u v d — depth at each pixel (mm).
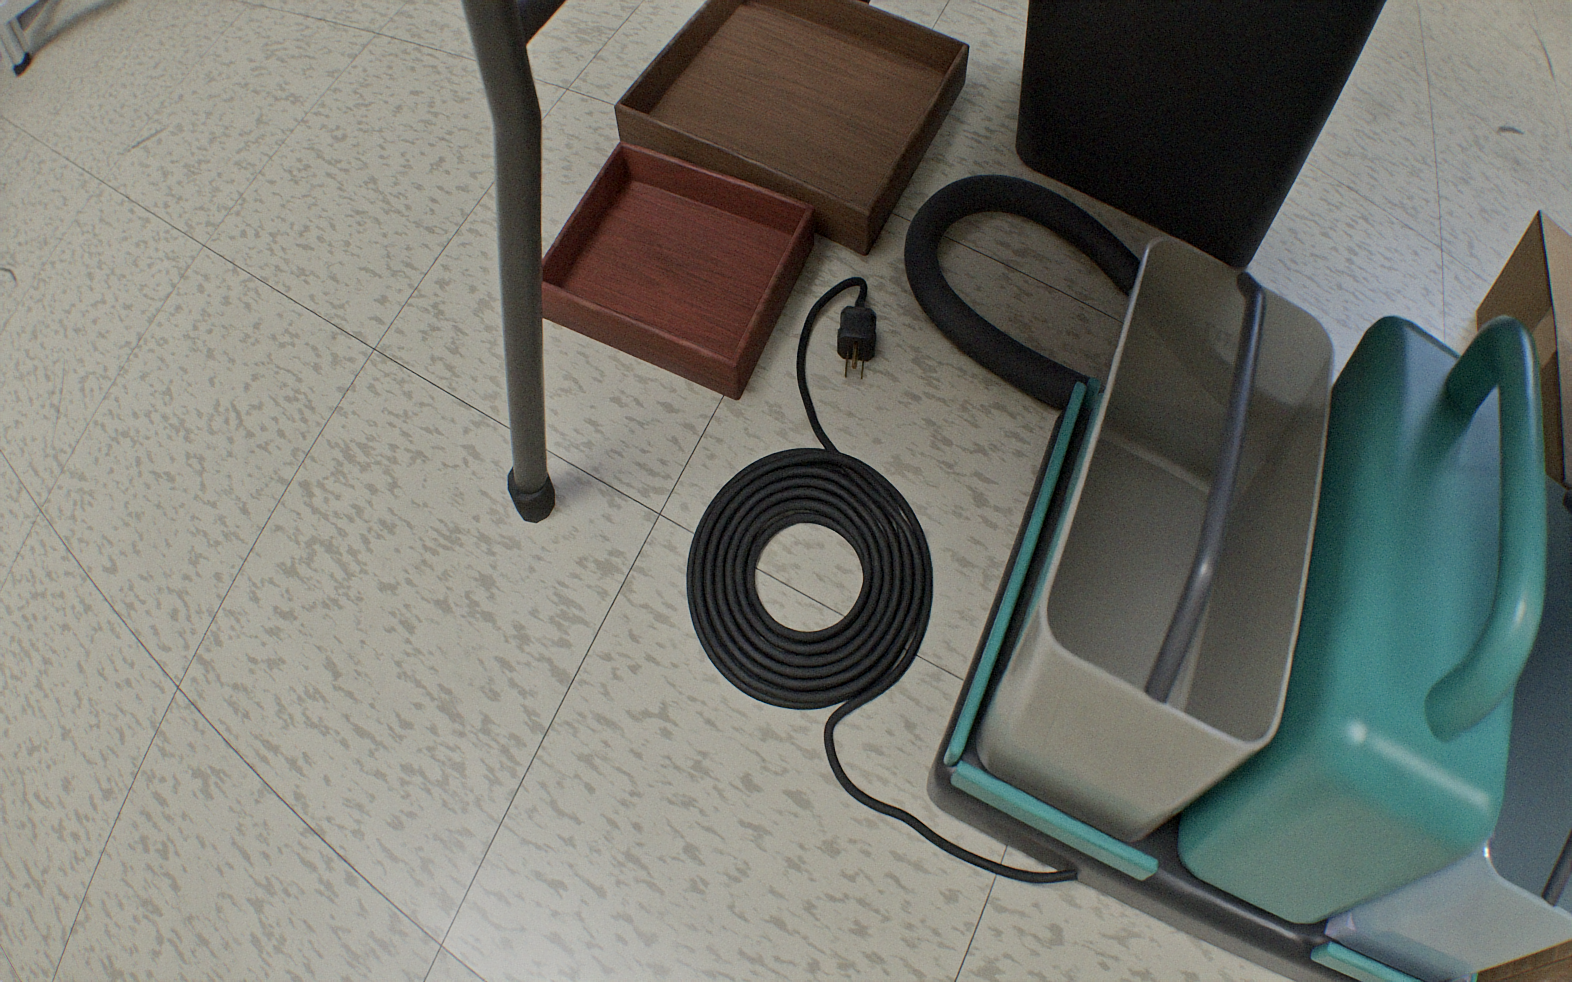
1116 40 647
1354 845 347
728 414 697
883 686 602
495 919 542
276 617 629
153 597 634
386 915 539
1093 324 732
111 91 958
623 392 707
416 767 584
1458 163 850
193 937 520
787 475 662
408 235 786
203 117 898
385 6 956
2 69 1067
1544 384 563
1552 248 601
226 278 779
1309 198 805
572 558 649
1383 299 752
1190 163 698
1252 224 707
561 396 707
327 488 676
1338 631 348
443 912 542
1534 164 868
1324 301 748
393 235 788
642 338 694
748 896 551
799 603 634
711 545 639
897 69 858
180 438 700
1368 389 398
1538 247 615
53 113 962
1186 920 498
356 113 869
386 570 646
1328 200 805
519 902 547
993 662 525
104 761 571
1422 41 957
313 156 845
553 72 876
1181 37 611
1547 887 306
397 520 663
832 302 741
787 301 742
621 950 536
